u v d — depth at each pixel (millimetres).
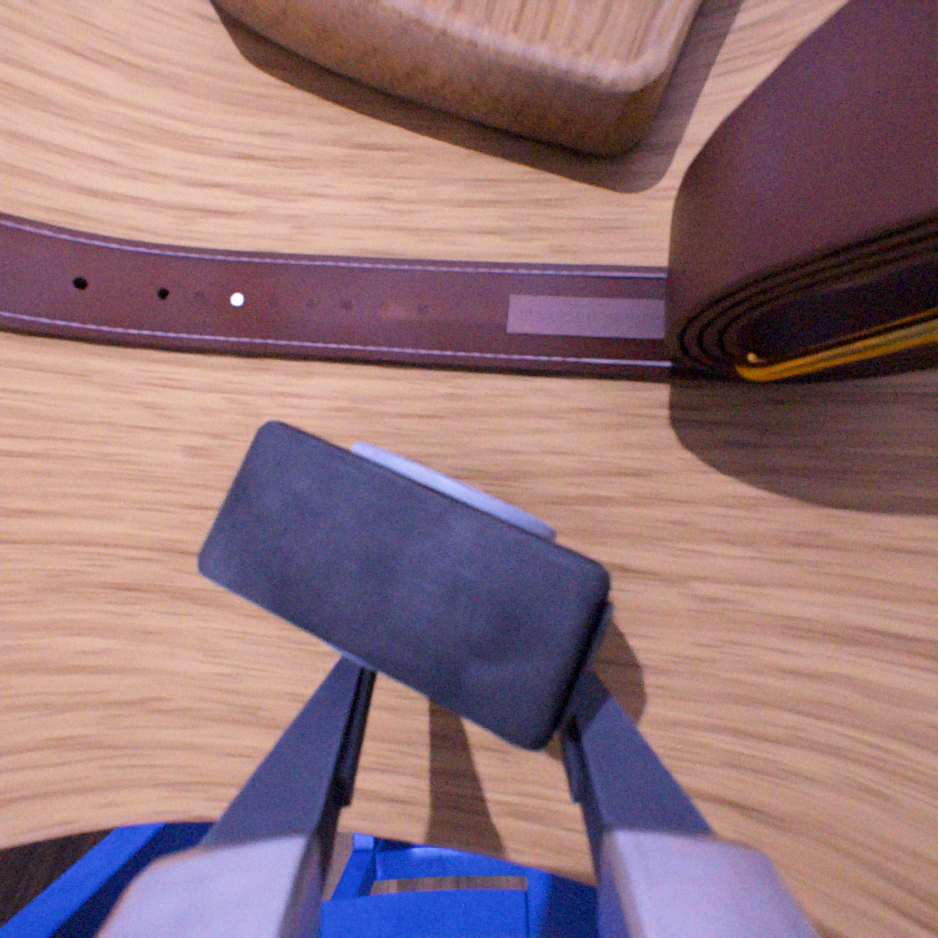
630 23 153
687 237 105
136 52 177
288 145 170
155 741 151
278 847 68
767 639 136
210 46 175
